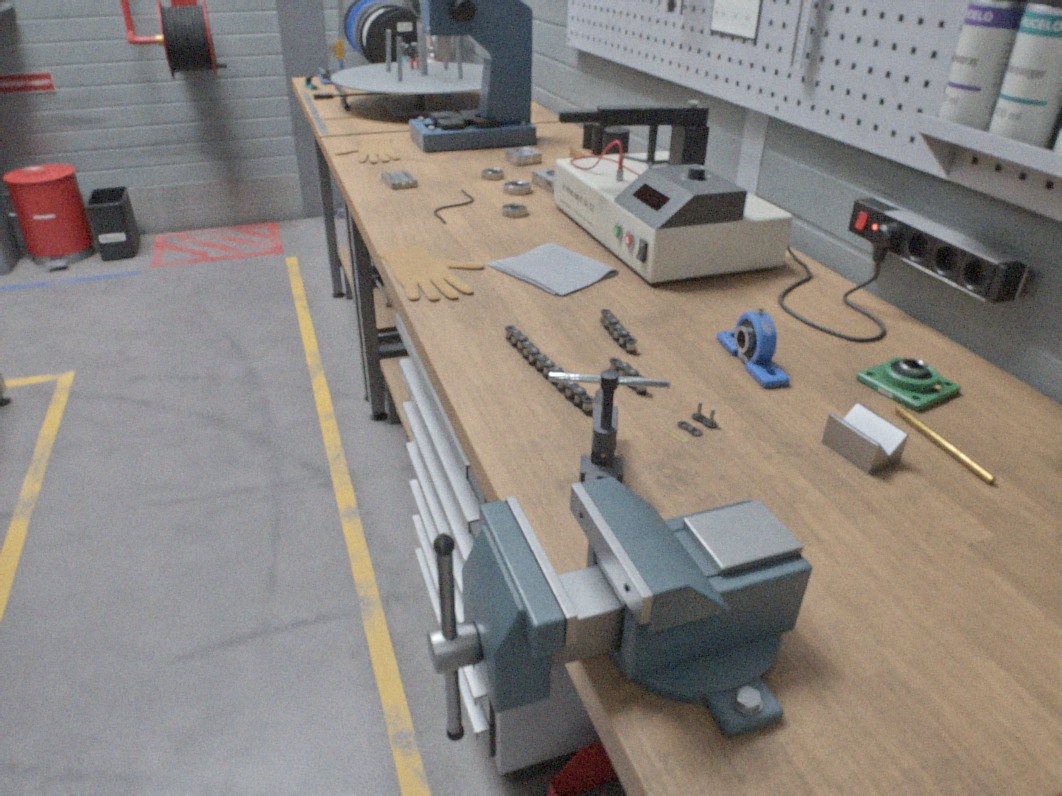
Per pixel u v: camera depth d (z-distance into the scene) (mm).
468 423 889
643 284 1244
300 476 2249
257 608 1812
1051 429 899
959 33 969
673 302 1186
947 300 1102
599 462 776
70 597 1825
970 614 649
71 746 1489
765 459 838
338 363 2829
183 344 2937
